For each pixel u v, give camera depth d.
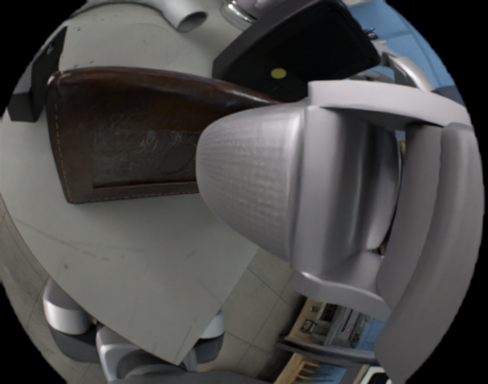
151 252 0.101
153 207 0.105
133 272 0.093
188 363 0.199
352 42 0.080
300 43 0.092
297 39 0.089
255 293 1.235
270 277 1.327
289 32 0.084
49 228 0.068
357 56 0.091
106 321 0.077
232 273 0.128
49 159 0.071
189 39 0.133
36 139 0.064
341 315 1.084
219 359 0.999
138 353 0.164
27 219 0.059
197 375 0.127
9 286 0.342
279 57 0.106
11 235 0.443
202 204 0.123
